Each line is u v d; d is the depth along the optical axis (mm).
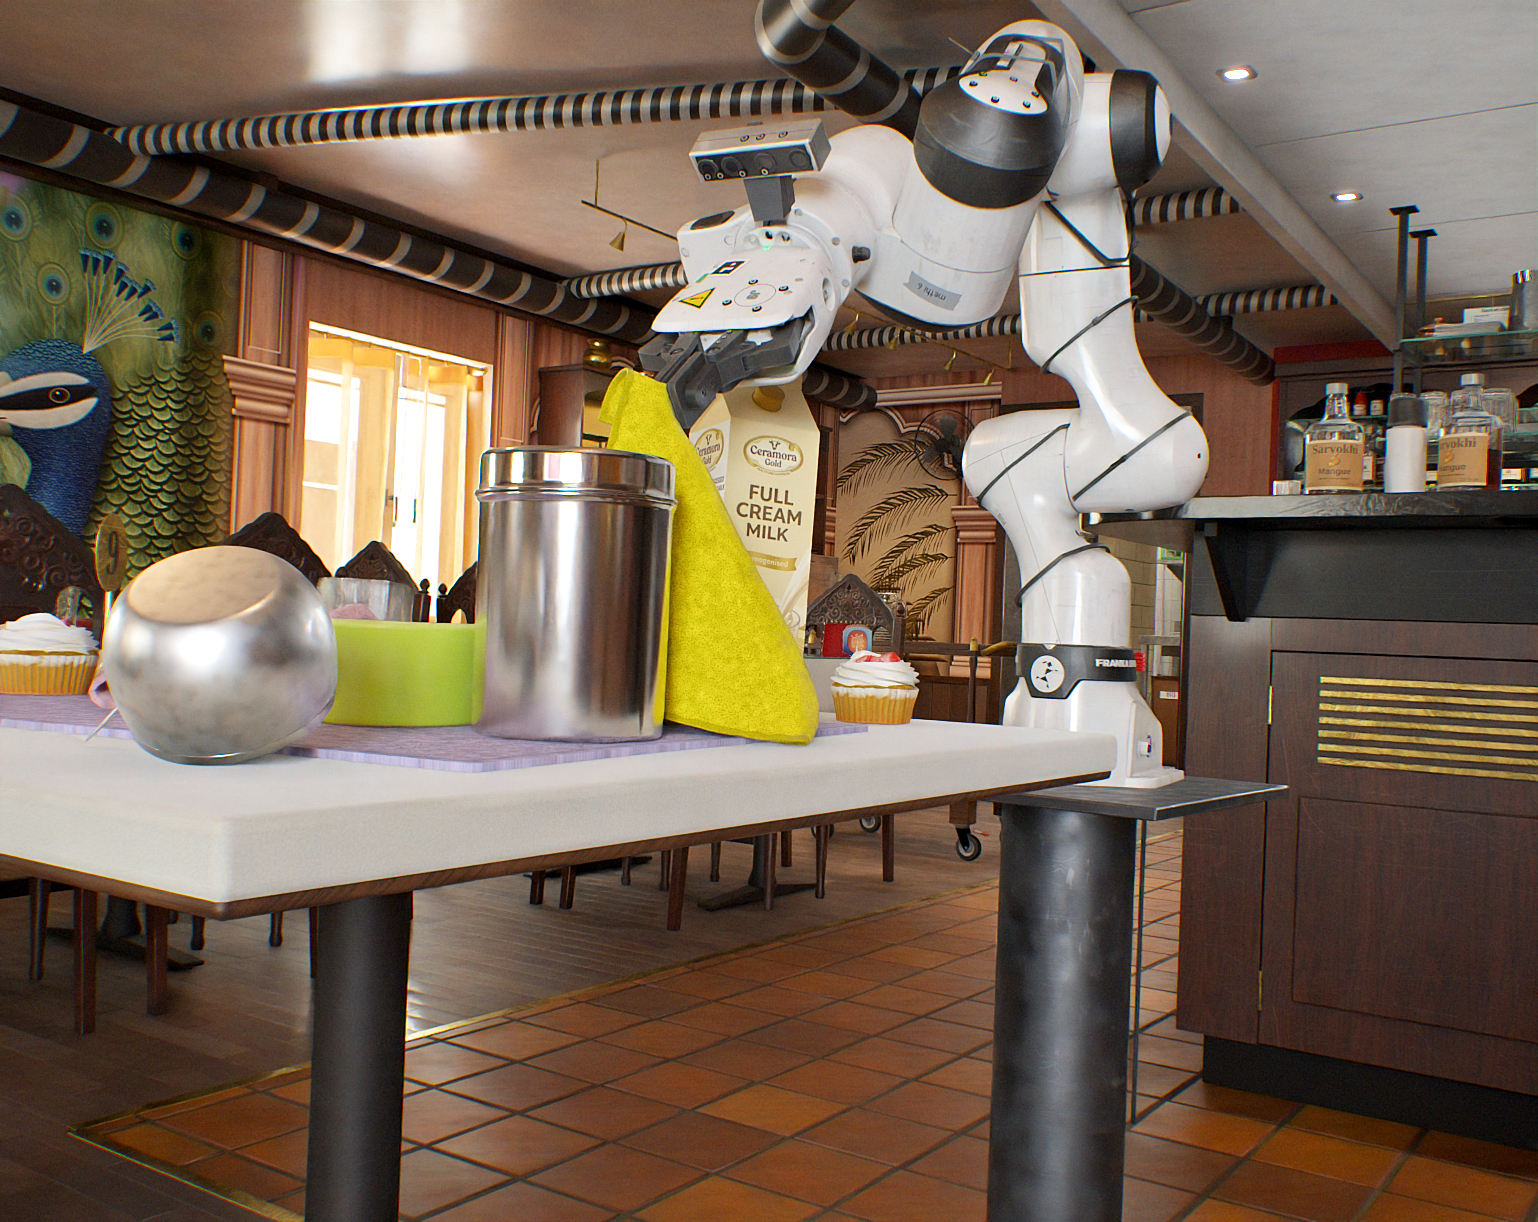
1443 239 5179
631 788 614
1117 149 1311
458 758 636
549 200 5138
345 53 3869
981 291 1031
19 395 4556
